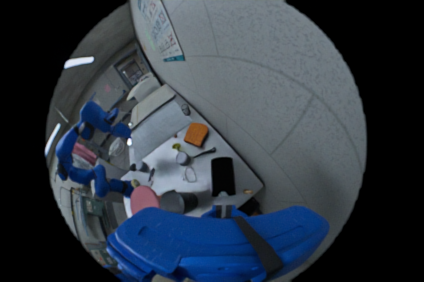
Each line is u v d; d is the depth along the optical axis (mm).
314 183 92
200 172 403
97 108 178
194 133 480
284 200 236
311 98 58
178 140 516
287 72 69
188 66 301
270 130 175
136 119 780
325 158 61
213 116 451
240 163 383
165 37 216
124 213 1073
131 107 2792
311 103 61
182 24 111
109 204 1195
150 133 604
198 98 469
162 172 441
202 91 366
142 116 766
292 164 151
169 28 146
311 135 82
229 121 335
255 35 58
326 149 57
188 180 389
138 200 268
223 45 117
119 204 1187
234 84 186
